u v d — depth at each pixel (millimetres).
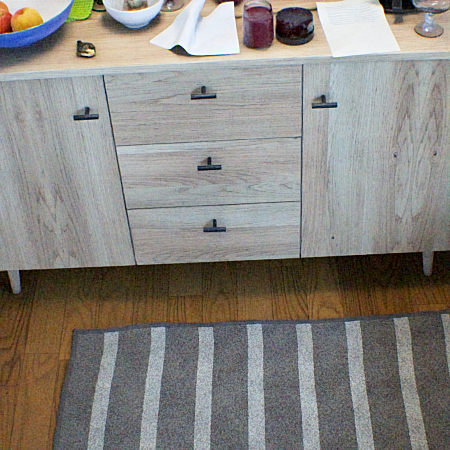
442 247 2305
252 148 2058
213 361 2290
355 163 2095
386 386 2205
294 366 2264
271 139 2040
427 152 2072
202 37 1938
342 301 2421
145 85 1926
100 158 2072
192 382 2245
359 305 2407
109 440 2137
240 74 1909
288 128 2017
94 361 2305
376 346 2294
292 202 2183
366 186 2148
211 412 2178
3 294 2501
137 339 2351
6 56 1933
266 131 2023
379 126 2016
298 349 2302
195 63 1879
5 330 2406
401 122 2008
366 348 2290
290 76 1915
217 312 2416
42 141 2033
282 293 2453
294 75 1913
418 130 2025
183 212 2201
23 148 2046
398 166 2103
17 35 1833
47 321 2423
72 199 2164
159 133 2022
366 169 2108
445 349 2274
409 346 2289
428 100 1964
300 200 2204
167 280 2509
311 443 2099
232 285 2483
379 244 2293
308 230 2253
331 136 2035
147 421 2168
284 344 2315
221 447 2106
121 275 2531
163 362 2295
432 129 2023
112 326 2399
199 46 1910
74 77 1907
